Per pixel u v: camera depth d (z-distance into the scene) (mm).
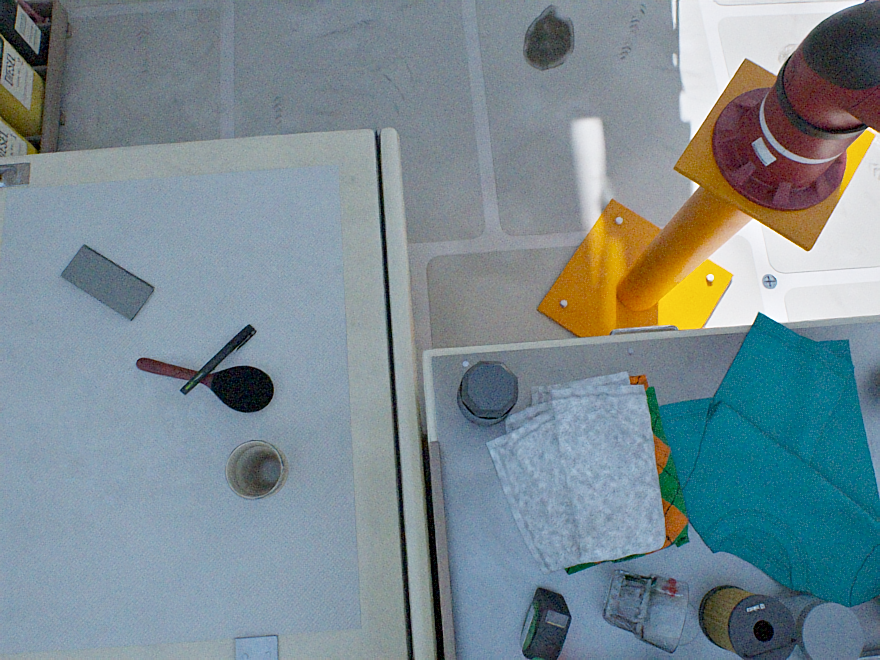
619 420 755
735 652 702
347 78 1905
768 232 1805
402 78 1907
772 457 793
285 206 1096
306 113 1877
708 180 1010
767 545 783
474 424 816
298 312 1053
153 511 978
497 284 1761
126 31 1937
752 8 1981
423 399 1688
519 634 759
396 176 1114
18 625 938
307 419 1013
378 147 1148
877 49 661
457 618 762
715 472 802
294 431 1008
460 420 817
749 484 798
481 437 812
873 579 772
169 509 979
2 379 1023
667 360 837
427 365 837
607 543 710
